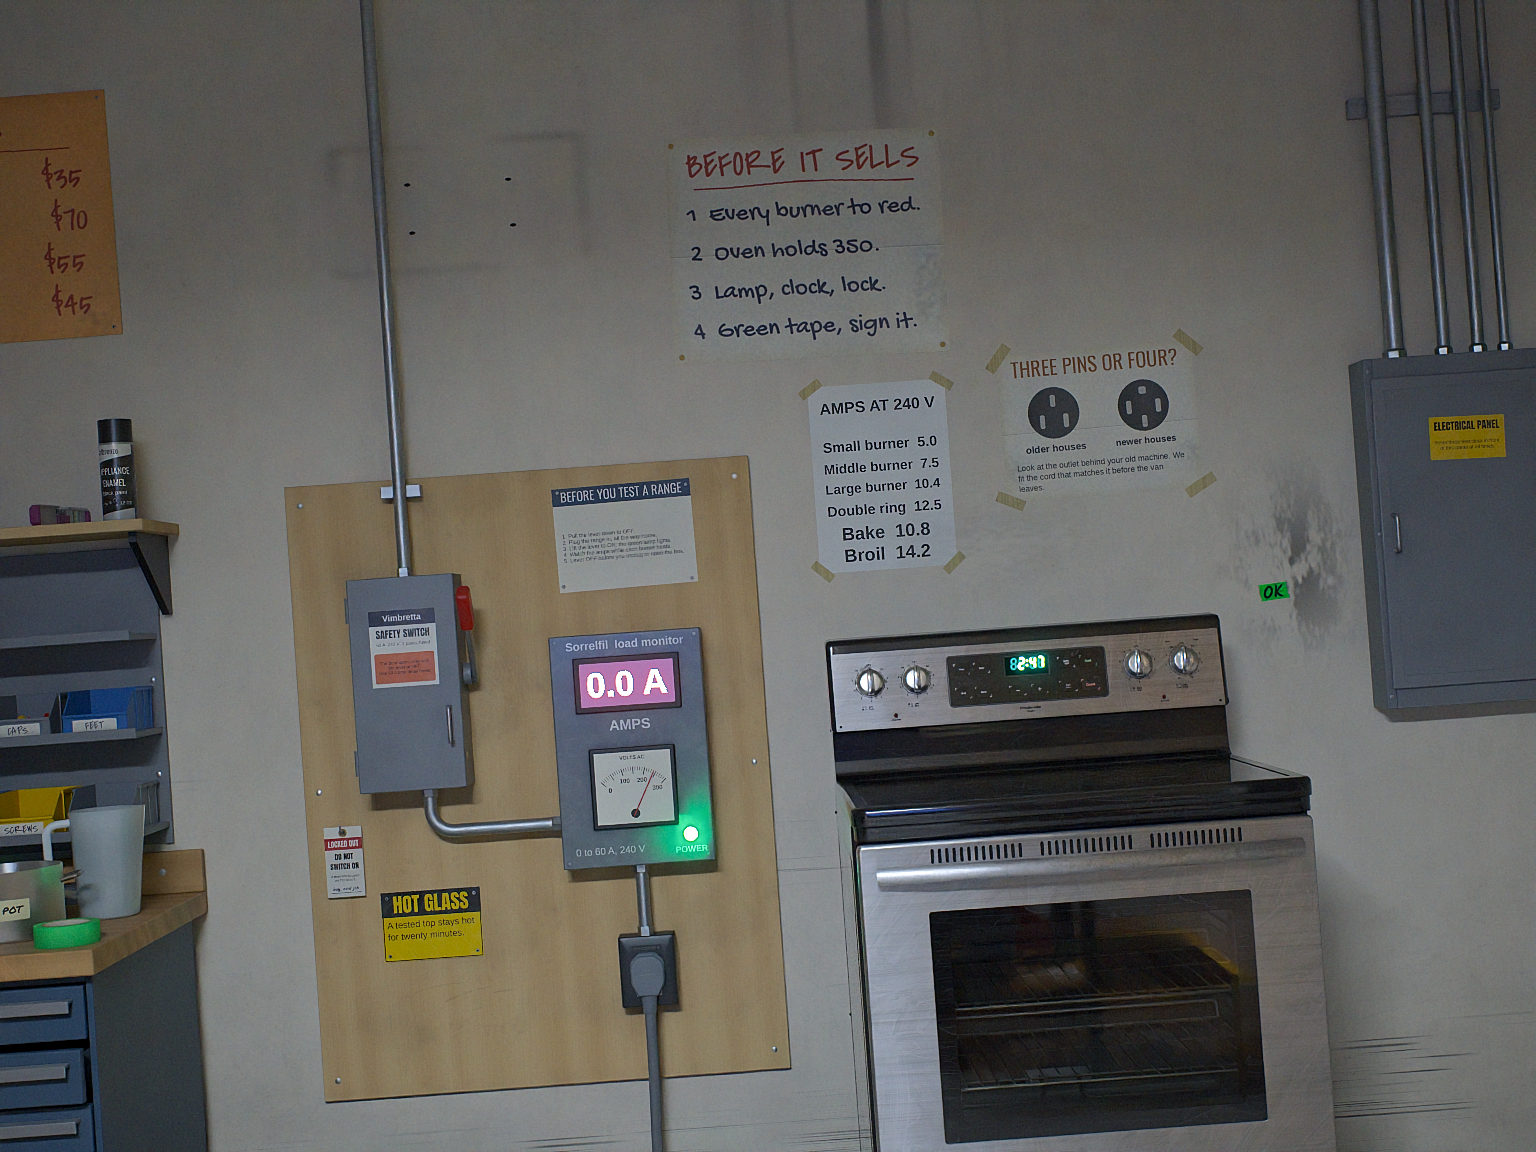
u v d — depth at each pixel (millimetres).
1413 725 4250
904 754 3986
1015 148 4261
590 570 4218
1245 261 4262
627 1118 4220
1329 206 4266
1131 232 4261
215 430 4234
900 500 4245
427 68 4250
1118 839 3405
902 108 4260
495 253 4246
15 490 4227
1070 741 3990
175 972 4008
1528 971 4244
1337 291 4263
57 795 4181
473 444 4239
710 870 4211
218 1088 4212
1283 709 4248
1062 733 3992
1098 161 4262
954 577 4245
